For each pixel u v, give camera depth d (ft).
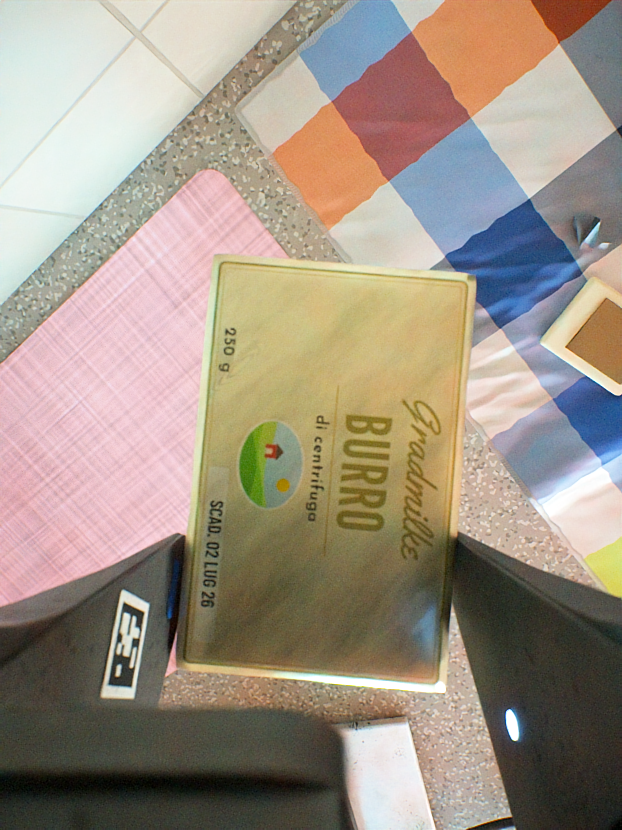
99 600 0.310
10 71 0.661
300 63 1.048
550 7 0.981
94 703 0.308
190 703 1.483
